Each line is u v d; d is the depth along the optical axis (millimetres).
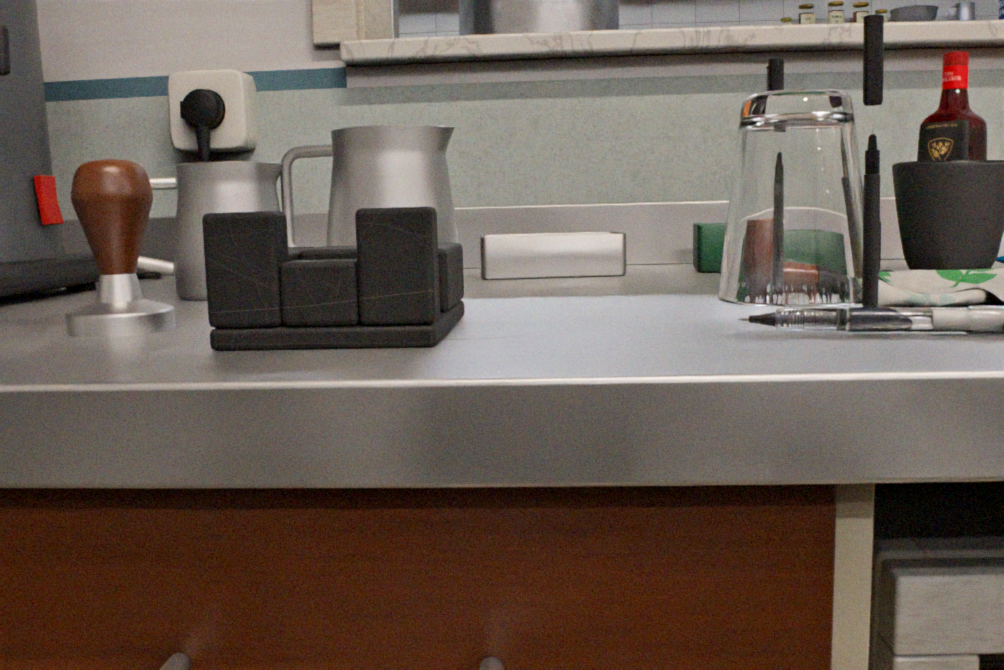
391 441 342
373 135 646
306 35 945
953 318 407
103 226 486
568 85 934
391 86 946
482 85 940
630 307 554
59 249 765
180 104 908
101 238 489
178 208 680
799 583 370
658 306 556
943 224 703
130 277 501
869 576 388
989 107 911
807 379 330
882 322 414
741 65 922
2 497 387
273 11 944
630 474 338
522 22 1169
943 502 594
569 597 377
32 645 395
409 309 411
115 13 954
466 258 948
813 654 373
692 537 370
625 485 339
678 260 935
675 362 359
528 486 342
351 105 951
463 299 630
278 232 415
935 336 407
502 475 341
